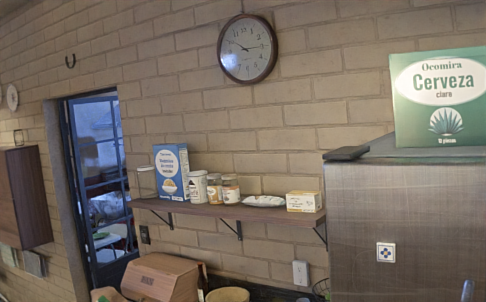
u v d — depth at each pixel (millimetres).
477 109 945
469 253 822
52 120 3167
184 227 2355
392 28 1527
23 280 3911
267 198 1827
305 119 1810
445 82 978
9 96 3436
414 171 875
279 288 2007
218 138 2109
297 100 1821
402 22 1500
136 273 2229
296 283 1930
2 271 4259
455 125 980
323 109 1754
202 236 2278
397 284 930
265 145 1952
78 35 2700
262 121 1942
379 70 1589
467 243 822
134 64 2400
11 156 3040
